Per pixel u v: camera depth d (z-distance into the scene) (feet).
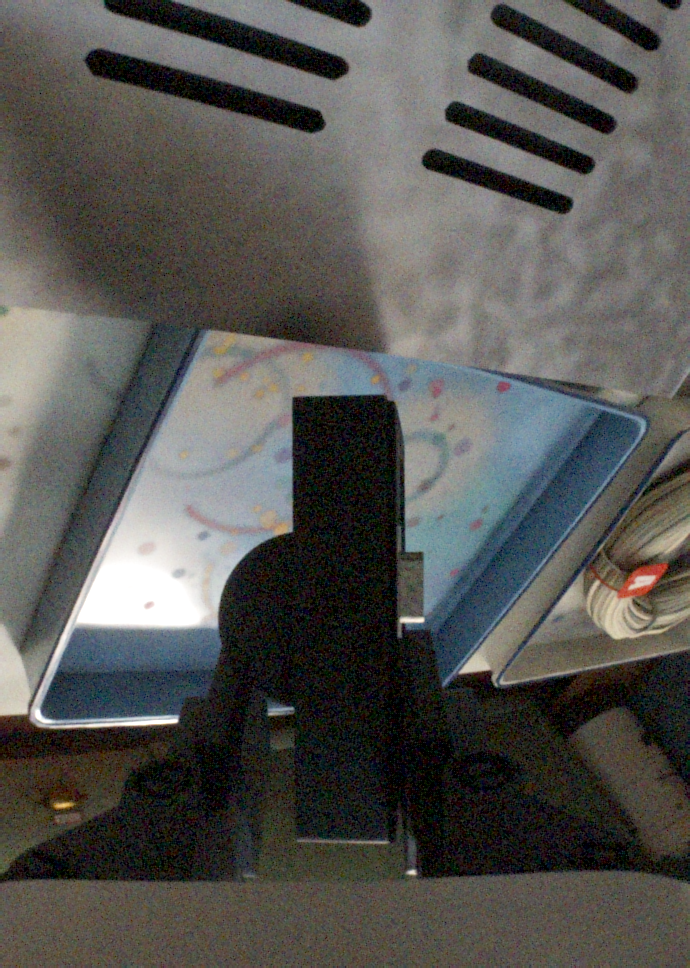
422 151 0.460
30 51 0.335
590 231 0.559
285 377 1.291
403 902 0.288
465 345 0.579
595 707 9.262
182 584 1.503
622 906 0.277
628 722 9.179
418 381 1.427
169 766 0.419
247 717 0.456
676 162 0.550
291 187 0.440
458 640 1.952
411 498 1.631
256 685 0.489
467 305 0.555
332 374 1.330
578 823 0.383
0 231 0.384
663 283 0.631
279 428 1.357
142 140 0.386
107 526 1.165
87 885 0.301
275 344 1.240
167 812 0.378
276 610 0.490
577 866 0.352
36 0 0.322
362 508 0.476
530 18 0.458
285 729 7.023
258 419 1.324
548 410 1.645
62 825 5.394
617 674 9.563
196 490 1.365
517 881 0.297
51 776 5.662
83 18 0.336
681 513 1.968
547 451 1.737
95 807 5.628
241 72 0.385
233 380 1.250
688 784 9.663
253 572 0.493
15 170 0.368
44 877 0.352
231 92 0.416
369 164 0.451
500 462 1.688
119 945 0.265
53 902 0.290
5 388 1.097
